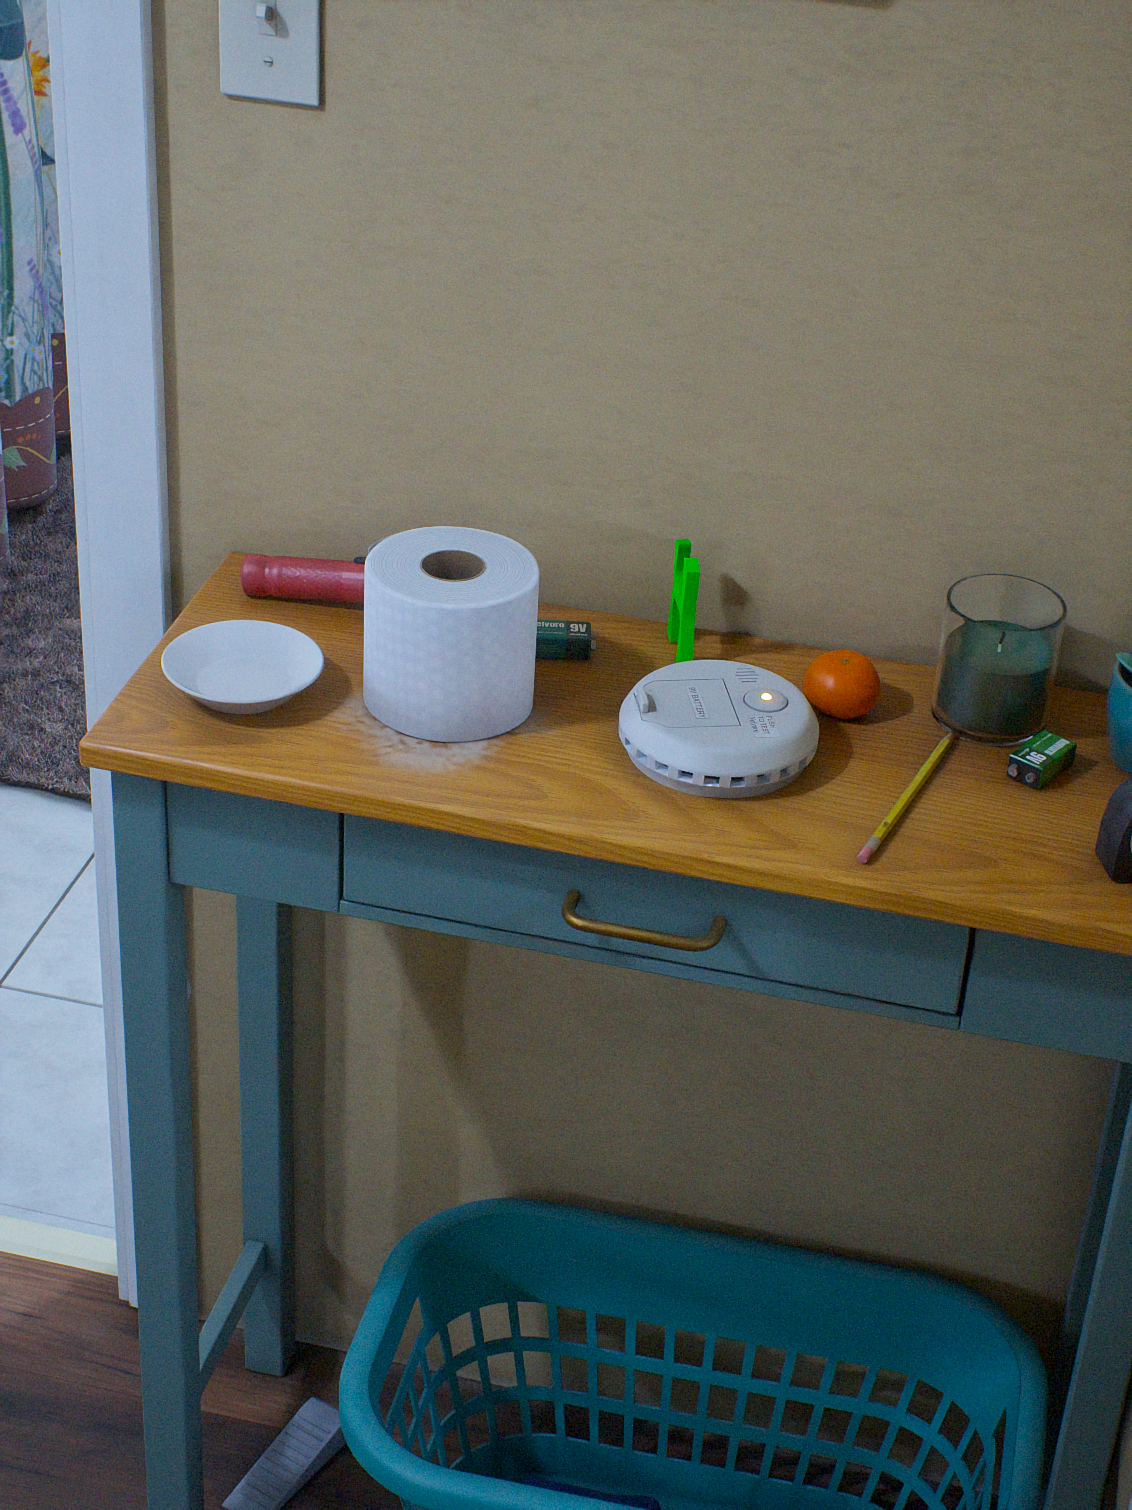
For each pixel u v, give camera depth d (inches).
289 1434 86.97
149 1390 78.92
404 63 66.77
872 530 70.35
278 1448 86.64
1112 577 69.35
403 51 66.61
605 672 70.46
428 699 66.26
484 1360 84.88
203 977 84.32
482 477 72.40
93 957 110.34
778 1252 82.46
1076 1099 78.41
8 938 111.17
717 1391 88.27
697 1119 82.37
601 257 68.19
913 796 65.65
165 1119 72.95
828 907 64.04
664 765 65.66
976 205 65.06
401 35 66.41
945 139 64.40
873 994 65.06
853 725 68.76
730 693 67.06
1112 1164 76.92
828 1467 88.20
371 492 73.51
